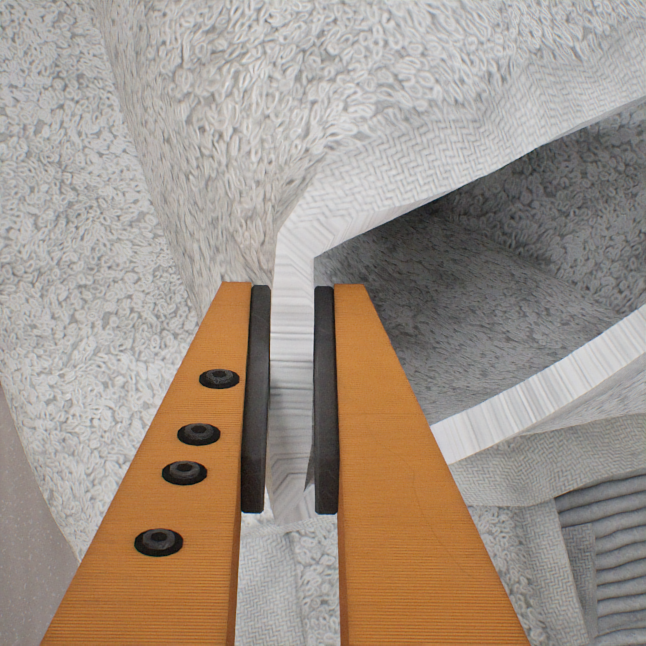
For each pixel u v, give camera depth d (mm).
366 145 161
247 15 173
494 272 266
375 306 238
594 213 284
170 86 180
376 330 161
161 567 122
